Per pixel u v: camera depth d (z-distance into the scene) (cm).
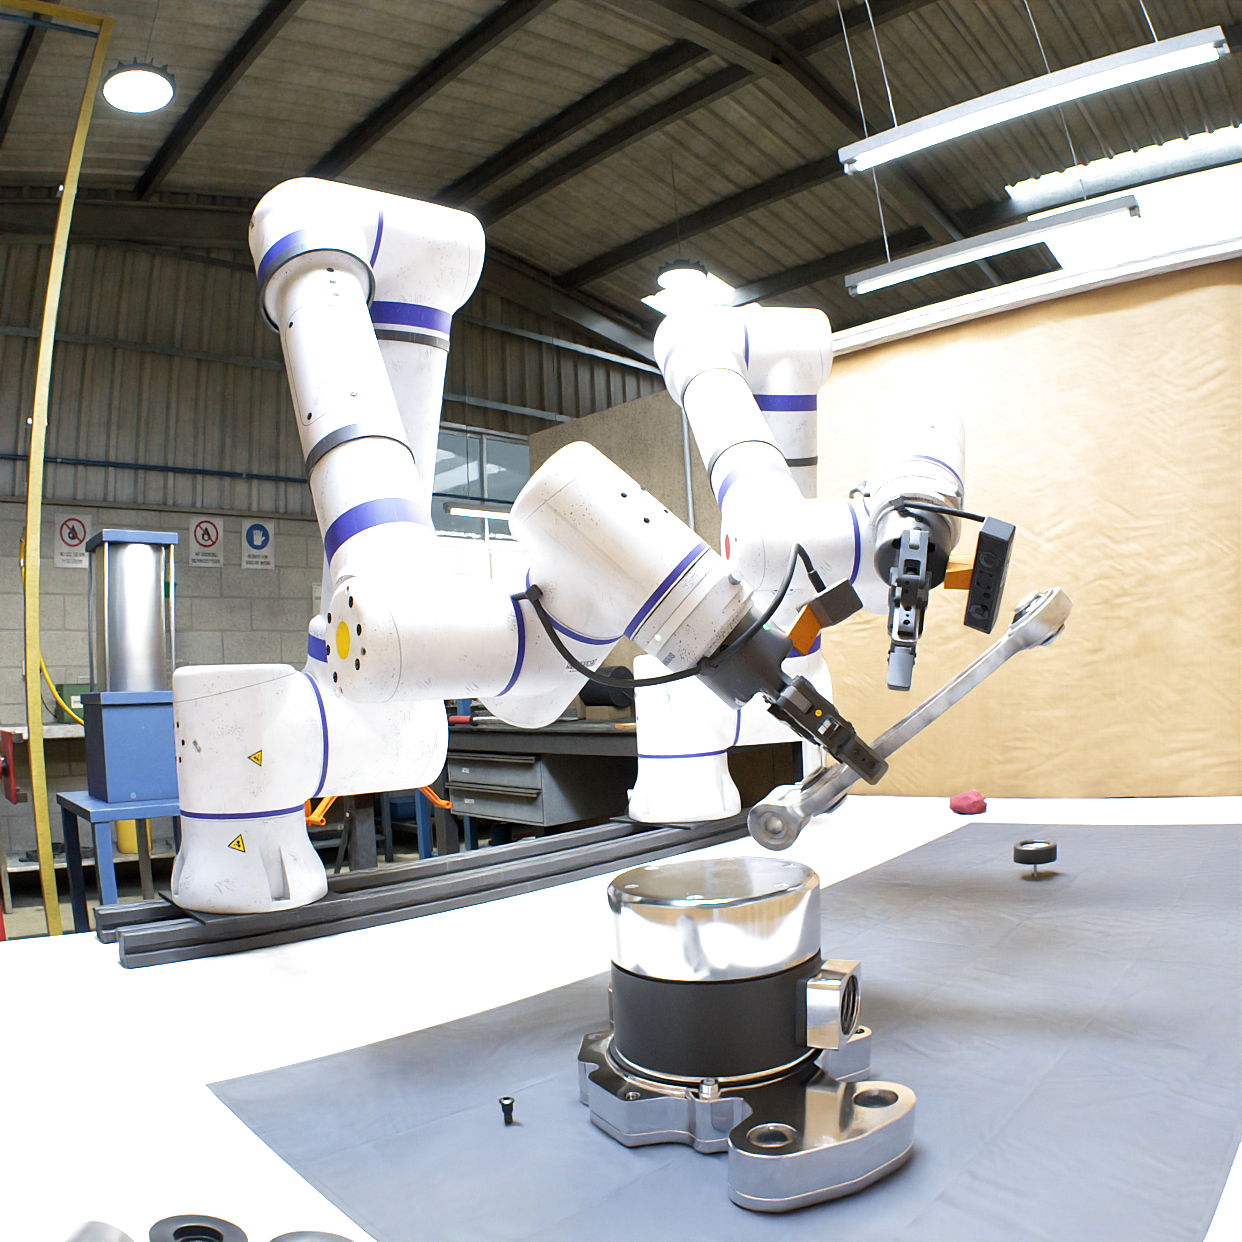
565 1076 63.2
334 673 72.2
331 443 78.0
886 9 395.6
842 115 475.1
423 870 128.0
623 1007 56.5
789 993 53.9
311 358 83.3
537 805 307.8
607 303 783.2
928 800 182.3
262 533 543.3
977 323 178.8
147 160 453.0
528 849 141.9
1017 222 592.0
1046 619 60.9
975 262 585.9
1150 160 485.4
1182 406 147.8
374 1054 67.4
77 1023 68.3
